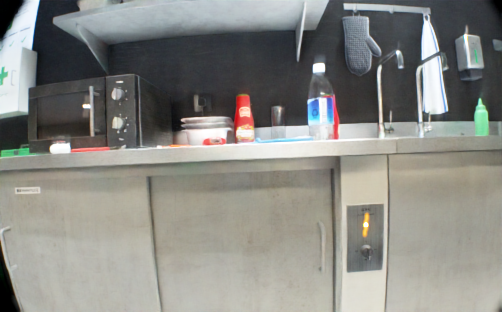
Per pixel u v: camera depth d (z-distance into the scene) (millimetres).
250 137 956
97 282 722
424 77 1191
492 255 687
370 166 679
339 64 1229
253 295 743
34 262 722
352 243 683
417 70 1139
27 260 722
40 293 727
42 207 714
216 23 1117
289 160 695
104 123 825
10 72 1111
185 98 1240
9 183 712
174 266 741
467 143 625
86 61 1235
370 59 1190
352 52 1185
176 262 741
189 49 1230
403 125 1214
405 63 1226
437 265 689
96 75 1238
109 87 820
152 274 719
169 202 733
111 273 720
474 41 1129
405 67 1227
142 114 874
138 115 845
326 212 732
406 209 683
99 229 715
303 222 733
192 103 1241
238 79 1235
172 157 631
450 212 682
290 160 695
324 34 1223
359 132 1217
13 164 635
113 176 700
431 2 1210
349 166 679
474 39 1128
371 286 692
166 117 1108
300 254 737
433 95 1201
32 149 830
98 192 711
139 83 854
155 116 988
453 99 1231
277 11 1038
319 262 738
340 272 706
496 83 1225
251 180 729
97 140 827
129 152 631
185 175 730
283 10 1031
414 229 685
